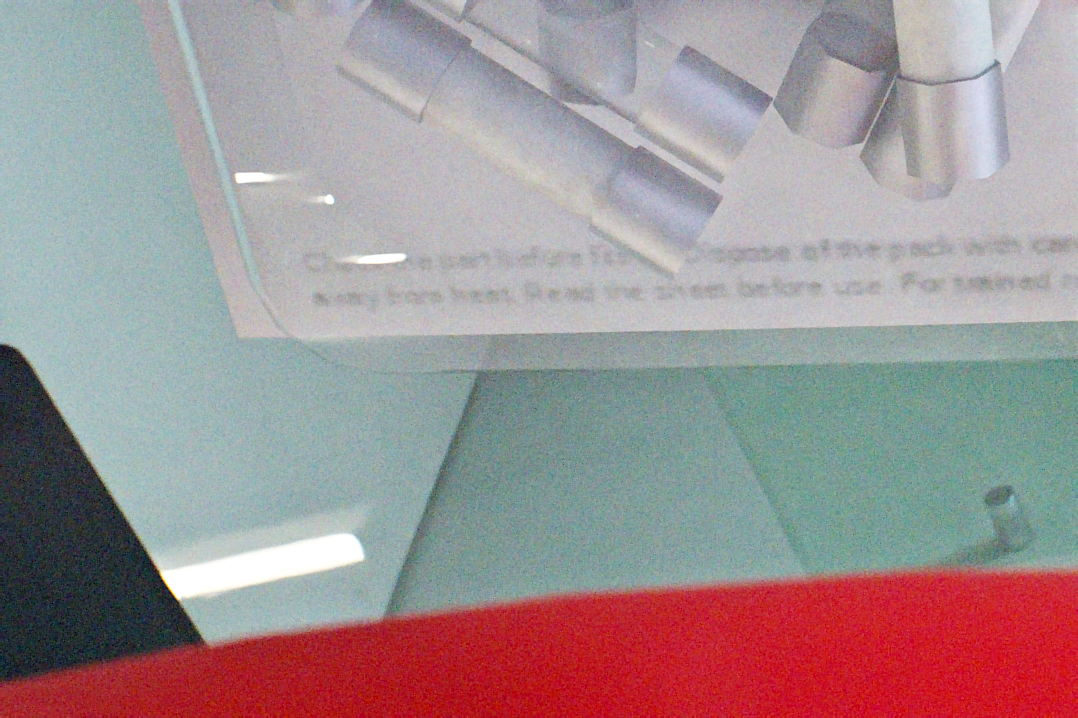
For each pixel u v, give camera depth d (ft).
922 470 1.543
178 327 1.438
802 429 1.632
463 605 1.585
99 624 0.209
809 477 1.579
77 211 1.361
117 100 1.433
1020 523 1.429
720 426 1.671
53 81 1.369
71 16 1.404
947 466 1.537
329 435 1.587
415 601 1.609
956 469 1.531
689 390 1.726
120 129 1.429
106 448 1.327
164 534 1.362
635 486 1.641
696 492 1.609
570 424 1.742
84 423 1.312
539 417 1.766
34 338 1.286
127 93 1.447
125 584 0.217
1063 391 1.565
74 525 0.209
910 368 1.652
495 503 1.683
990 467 1.520
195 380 1.441
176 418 1.408
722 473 1.619
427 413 1.738
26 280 1.293
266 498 1.486
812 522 1.534
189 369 1.437
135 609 0.218
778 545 1.525
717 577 1.517
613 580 1.553
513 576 1.595
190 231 1.480
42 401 0.209
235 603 1.416
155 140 1.466
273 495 1.495
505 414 1.787
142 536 1.339
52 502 0.205
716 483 1.611
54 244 1.329
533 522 1.645
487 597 1.584
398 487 1.663
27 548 0.198
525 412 1.779
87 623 0.207
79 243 1.354
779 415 1.657
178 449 1.401
